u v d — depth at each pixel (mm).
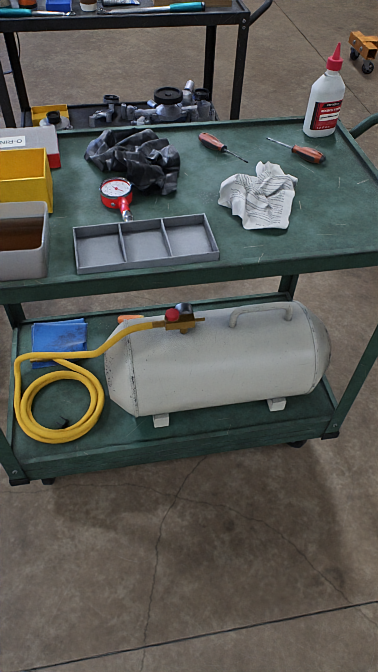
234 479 1501
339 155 1097
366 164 1057
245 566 1343
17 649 1207
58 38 3691
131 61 3457
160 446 1295
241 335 1187
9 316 1487
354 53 3532
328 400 1396
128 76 3300
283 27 3955
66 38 3695
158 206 959
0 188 880
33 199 908
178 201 971
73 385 1406
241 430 1314
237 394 1214
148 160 996
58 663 1201
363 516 1439
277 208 962
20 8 1765
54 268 839
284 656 1212
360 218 950
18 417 1317
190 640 1228
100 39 3699
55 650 1208
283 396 1280
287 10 4216
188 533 1395
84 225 915
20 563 1333
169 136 1131
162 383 1157
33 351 1469
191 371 1161
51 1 1835
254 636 1237
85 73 3313
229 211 954
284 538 1393
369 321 1933
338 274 2102
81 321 1555
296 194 996
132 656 1204
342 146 1122
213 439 1316
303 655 1214
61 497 1452
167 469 1517
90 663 1192
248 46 3685
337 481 1506
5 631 1231
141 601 1281
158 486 1481
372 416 1656
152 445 1280
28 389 1354
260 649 1220
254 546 1377
